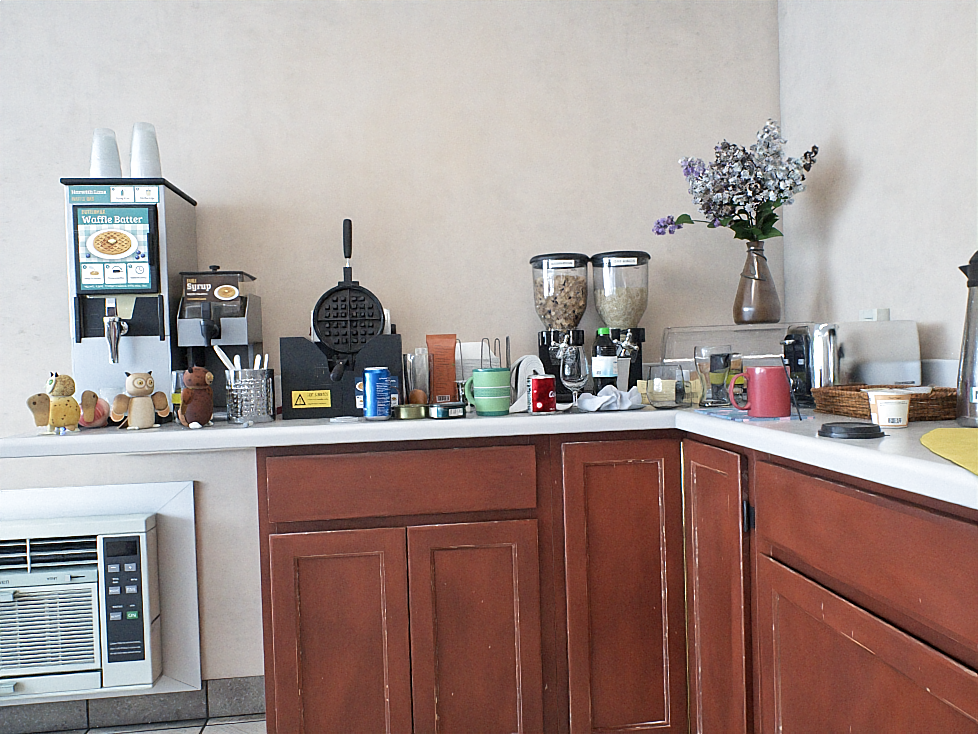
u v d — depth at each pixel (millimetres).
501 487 1622
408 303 2171
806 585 1158
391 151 2158
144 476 2091
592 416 1624
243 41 2103
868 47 1858
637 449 1658
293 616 1573
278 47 2115
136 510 2073
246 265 2114
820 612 1120
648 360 2262
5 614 1972
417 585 1604
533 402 1643
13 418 2047
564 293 2028
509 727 1641
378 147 2153
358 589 1596
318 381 1742
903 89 1734
